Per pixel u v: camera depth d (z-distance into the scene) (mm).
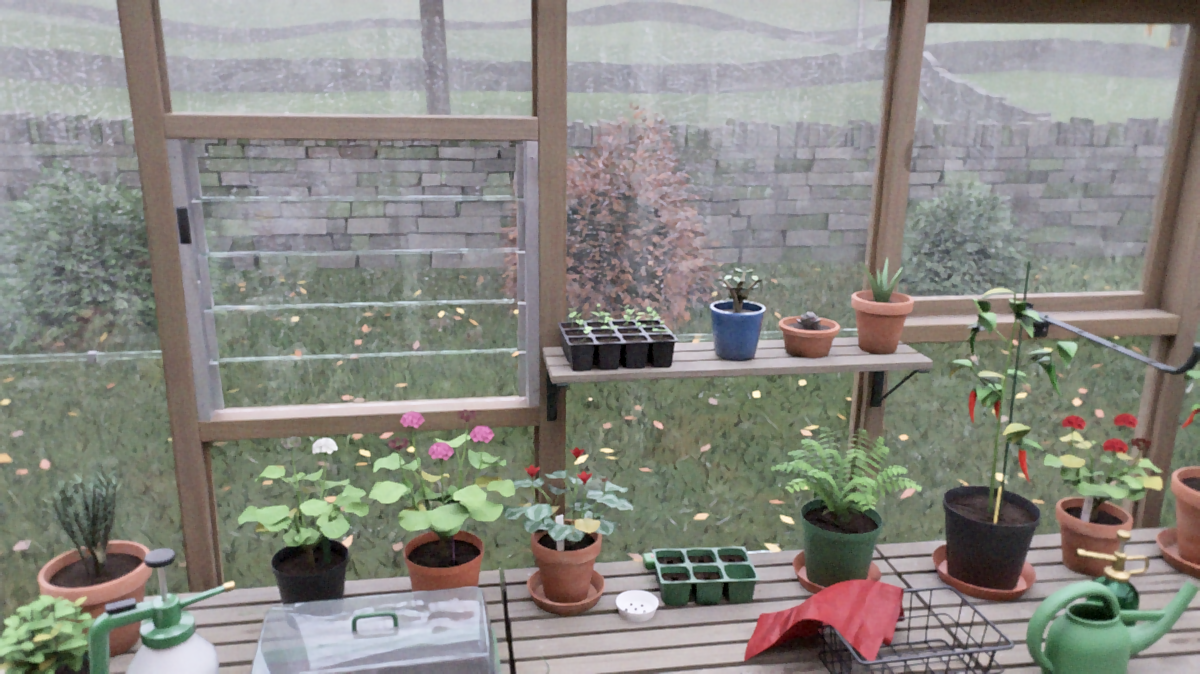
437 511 1552
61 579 1559
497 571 1847
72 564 1606
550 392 1805
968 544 1773
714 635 1651
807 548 1792
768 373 1683
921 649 1634
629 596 1743
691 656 1593
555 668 1556
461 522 1529
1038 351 1720
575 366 1636
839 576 1761
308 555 1655
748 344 1697
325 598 1637
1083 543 1846
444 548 1672
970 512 1805
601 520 1680
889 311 1718
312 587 1616
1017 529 1729
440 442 1553
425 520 1567
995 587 1783
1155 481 1782
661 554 1831
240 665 1574
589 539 1752
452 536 1640
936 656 1443
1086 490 1801
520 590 1782
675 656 1592
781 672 1554
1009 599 1776
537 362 1793
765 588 1801
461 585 1641
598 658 1584
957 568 1812
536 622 1682
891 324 1735
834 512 1745
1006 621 1721
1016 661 1599
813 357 1730
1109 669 1514
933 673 1558
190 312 1668
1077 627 1516
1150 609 1763
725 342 1700
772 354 1753
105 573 1578
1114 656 1510
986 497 1874
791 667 1569
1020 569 1788
